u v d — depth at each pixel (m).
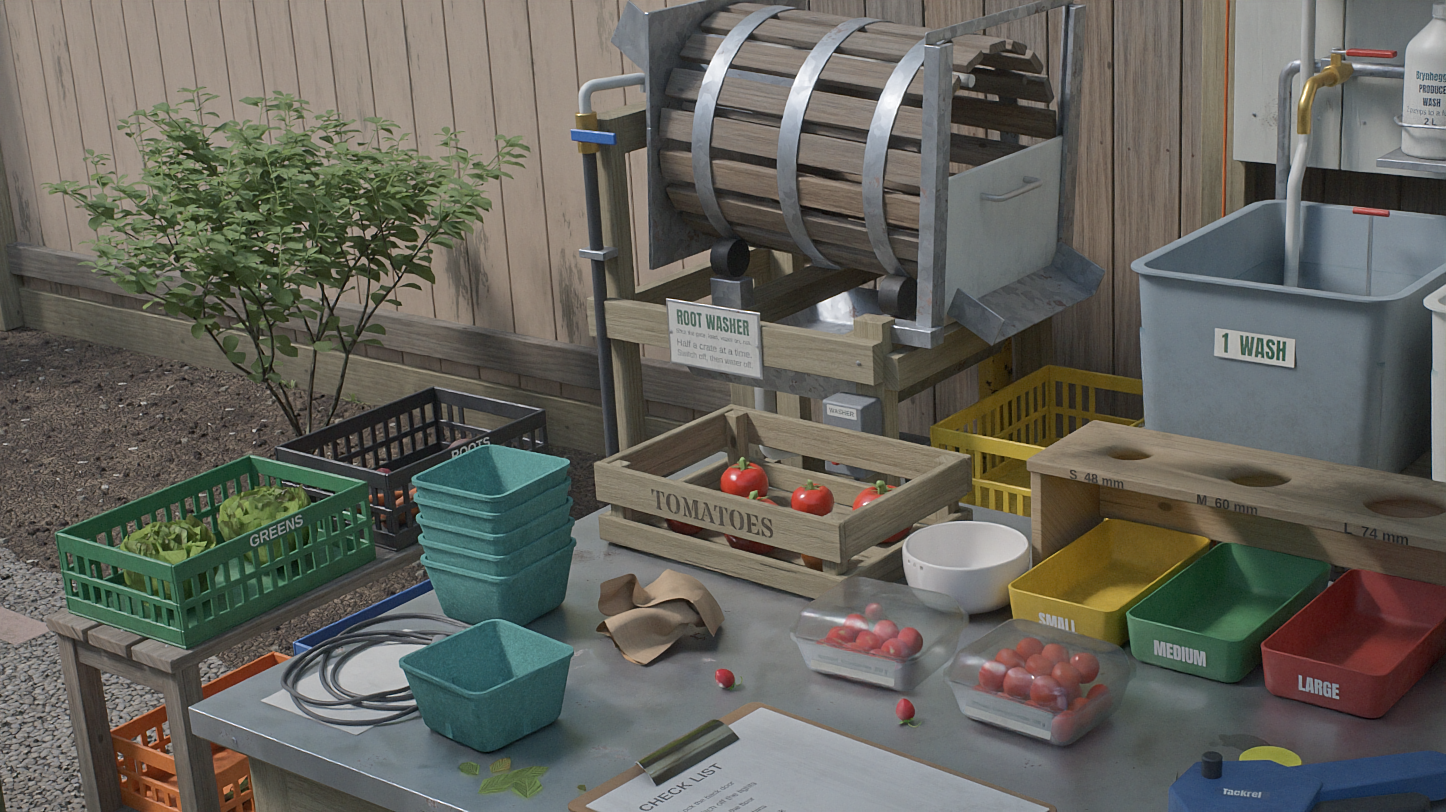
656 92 3.811
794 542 2.038
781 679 1.895
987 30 4.109
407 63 5.185
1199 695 1.821
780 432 2.303
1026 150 3.715
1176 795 1.595
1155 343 3.342
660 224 3.903
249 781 3.197
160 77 5.795
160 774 3.381
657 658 1.950
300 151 4.588
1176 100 3.905
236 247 4.436
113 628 3.138
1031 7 3.644
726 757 1.752
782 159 3.673
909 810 1.653
